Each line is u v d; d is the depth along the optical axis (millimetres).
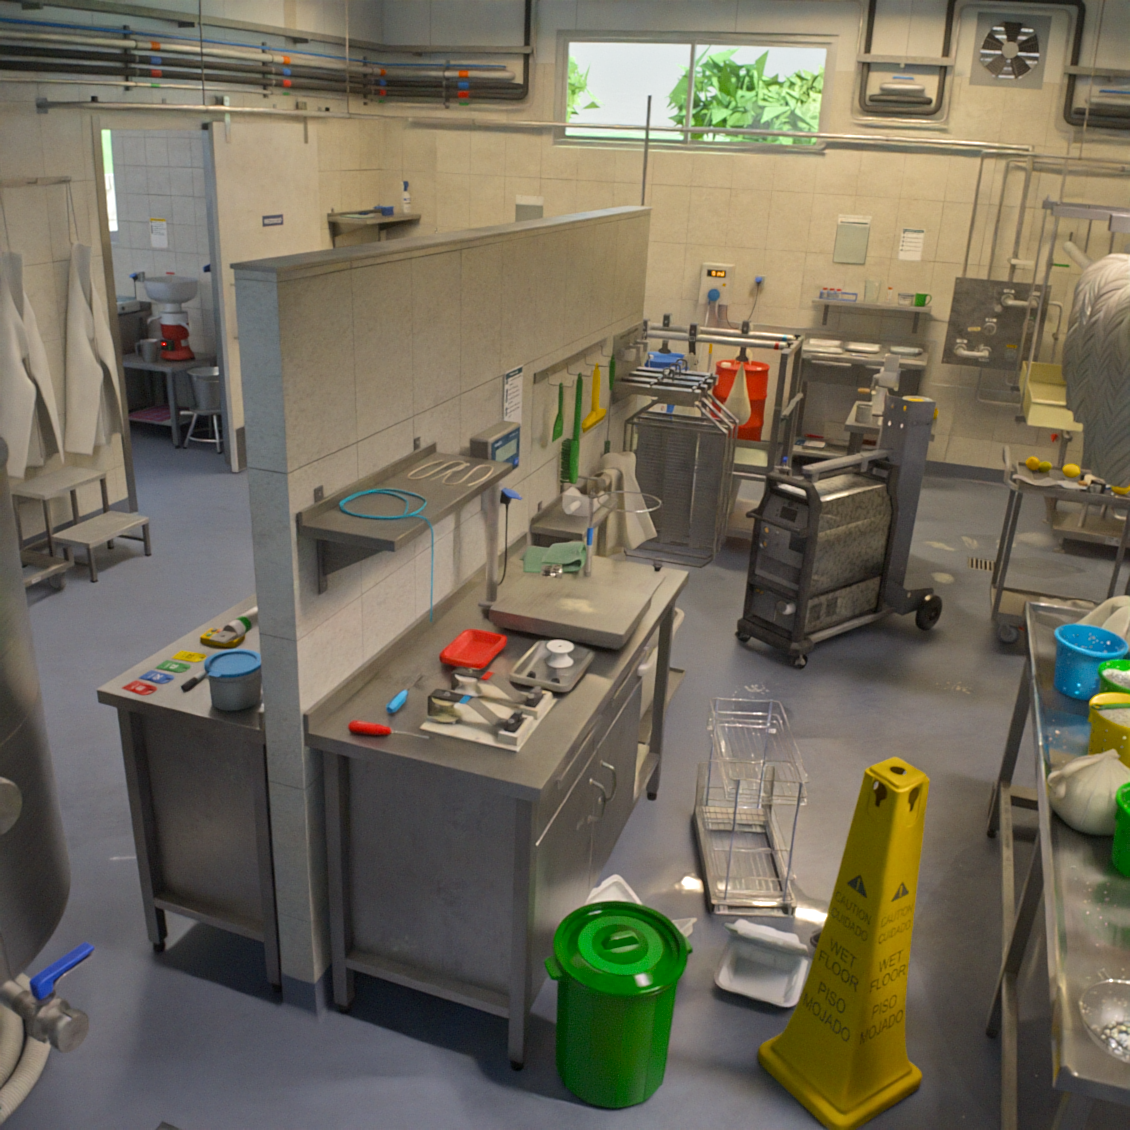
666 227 7874
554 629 2983
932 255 7322
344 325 2393
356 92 7790
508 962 2629
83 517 6012
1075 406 2328
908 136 7124
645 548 4918
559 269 3637
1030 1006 2952
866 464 4924
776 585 4819
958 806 3875
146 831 2875
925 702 4601
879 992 2517
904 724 4416
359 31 7805
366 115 7620
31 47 5004
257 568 2390
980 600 5679
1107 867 2232
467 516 3231
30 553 5378
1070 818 2340
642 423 4606
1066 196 6913
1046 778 2506
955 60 6819
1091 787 2309
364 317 2470
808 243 7573
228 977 2953
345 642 2638
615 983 2465
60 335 5631
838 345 7628
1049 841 2272
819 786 3961
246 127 6702
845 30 7035
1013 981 2722
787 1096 2649
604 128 7720
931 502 7239
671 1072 2711
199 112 6344
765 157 7480
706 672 4774
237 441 7155
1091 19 6510
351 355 2442
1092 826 2315
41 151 5281
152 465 7322
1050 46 6646
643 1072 2558
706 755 4127
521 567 3526
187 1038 2740
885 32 6956
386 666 2834
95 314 5699
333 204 7877
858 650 5051
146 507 6523
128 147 7664
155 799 2866
